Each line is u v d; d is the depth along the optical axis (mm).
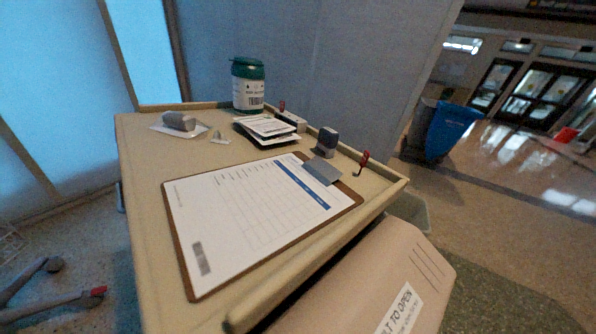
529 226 1819
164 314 173
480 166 2968
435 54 777
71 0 919
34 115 948
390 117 964
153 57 1310
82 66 1033
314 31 954
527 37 6114
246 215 282
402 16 775
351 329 220
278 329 215
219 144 463
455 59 7366
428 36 764
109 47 1099
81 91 1065
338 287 262
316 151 512
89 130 1155
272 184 355
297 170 411
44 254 951
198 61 1411
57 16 901
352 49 911
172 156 388
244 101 627
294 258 240
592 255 1604
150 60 1301
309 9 921
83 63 1032
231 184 337
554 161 3906
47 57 919
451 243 1468
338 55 951
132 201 275
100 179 1295
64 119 1046
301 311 233
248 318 171
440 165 2744
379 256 311
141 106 542
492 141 4494
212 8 1164
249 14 1072
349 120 1072
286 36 1030
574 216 2118
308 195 345
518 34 6086
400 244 336
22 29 831
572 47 5941
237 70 577
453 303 1073
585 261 1528
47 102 971
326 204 332
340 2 851
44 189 1073
